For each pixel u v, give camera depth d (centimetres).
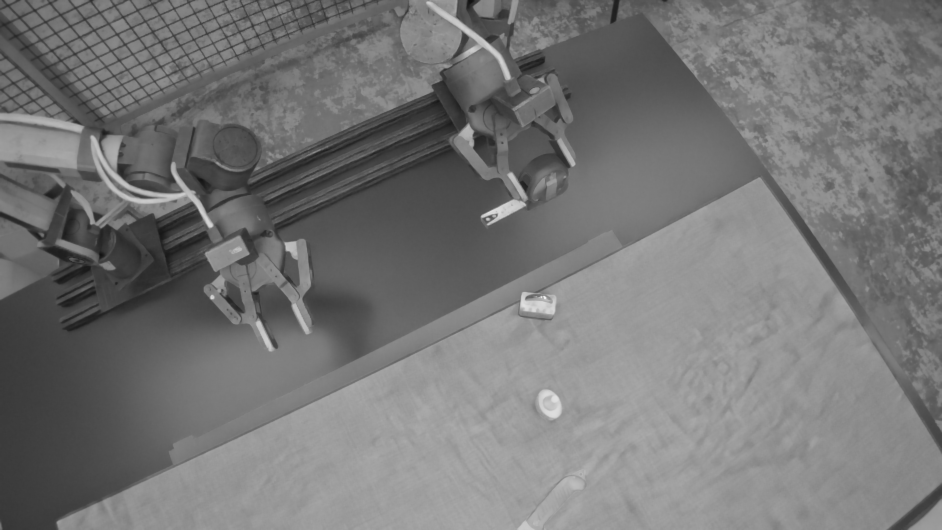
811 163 189.7
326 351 86.4
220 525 76.4
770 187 96.9
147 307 88.7
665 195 96.2
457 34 49.3
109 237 81.2
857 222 181.3
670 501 78.0
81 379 84.1
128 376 84.4
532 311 84.4
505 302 89.3
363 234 93.5
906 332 166.8
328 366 85.6
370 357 86.1
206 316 88.3
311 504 77.8
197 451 80.4
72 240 74.0
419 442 81.4
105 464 79.2
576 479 78.5
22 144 52.8
